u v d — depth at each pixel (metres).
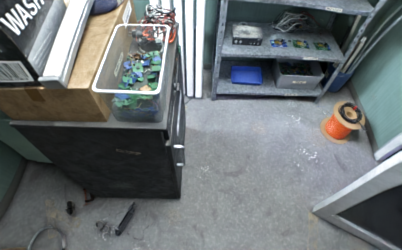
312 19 1.743
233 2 1.659
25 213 1.427
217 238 1.408
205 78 2.155
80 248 1.337
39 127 0.744
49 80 0.556
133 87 0.751
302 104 2.014
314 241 1.403
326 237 1.415
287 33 1.723
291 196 1.565
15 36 0.478
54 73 0.562
